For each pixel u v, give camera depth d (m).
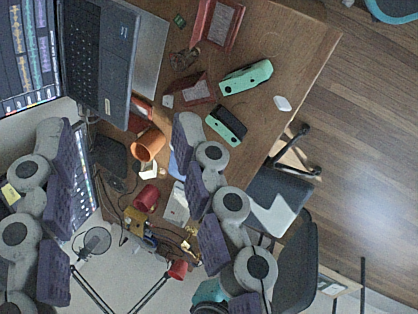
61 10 0.476
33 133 0.736
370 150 1.261
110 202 1.308
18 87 0.520
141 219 1.188
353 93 1.126
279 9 0.435
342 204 1.572
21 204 0.075
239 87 0.508
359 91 1.107
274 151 1.544
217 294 0.339
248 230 2.168
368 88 1.080
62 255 0.072
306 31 0.439
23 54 0.478
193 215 0.100
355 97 1.133
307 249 0.857
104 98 0.595
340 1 0.916
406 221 1.424
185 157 0.104
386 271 1.786
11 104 0.532
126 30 0.446
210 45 0.533
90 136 0.987
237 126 0.611
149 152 0.724
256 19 0.464
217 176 0.096
